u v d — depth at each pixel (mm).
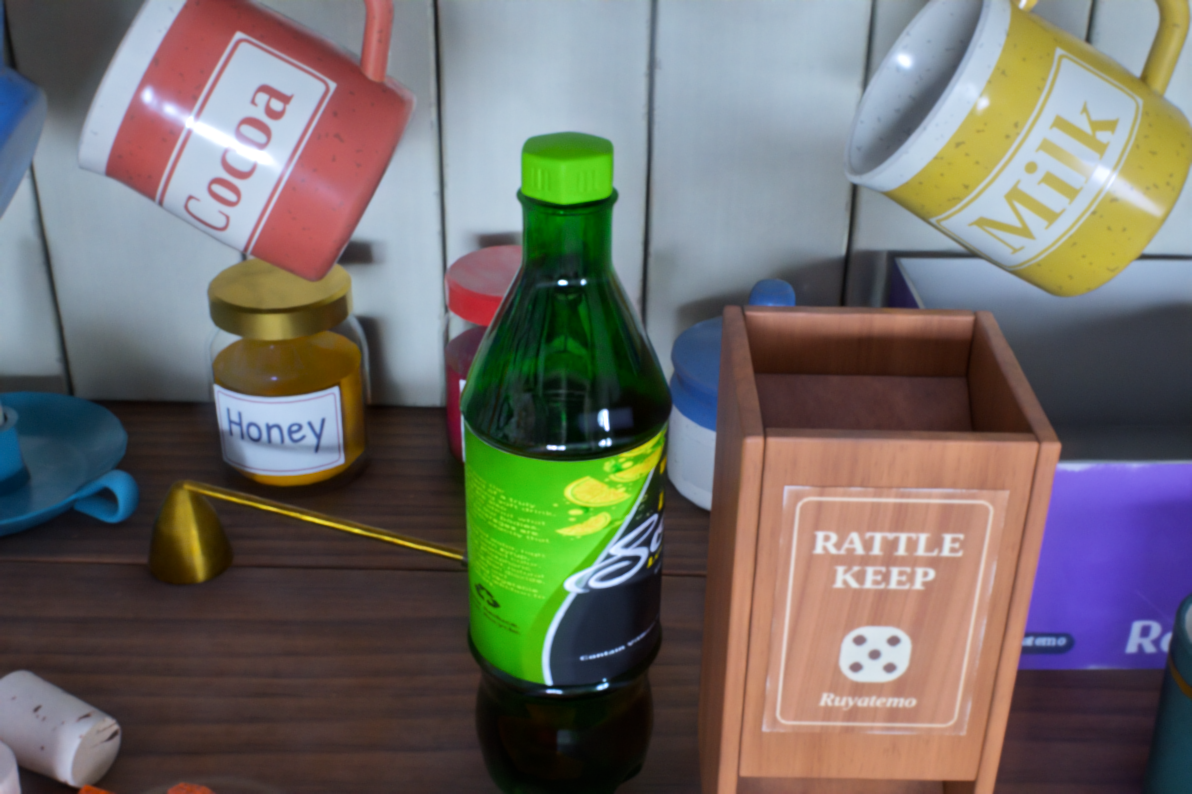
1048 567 541
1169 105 495
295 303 627
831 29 647
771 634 410
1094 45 648
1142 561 540
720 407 456
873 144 531
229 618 586
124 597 597
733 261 701
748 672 417
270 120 474
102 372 736
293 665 561
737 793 475
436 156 679
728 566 416
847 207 687
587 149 395
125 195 689
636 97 663
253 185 479
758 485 387
